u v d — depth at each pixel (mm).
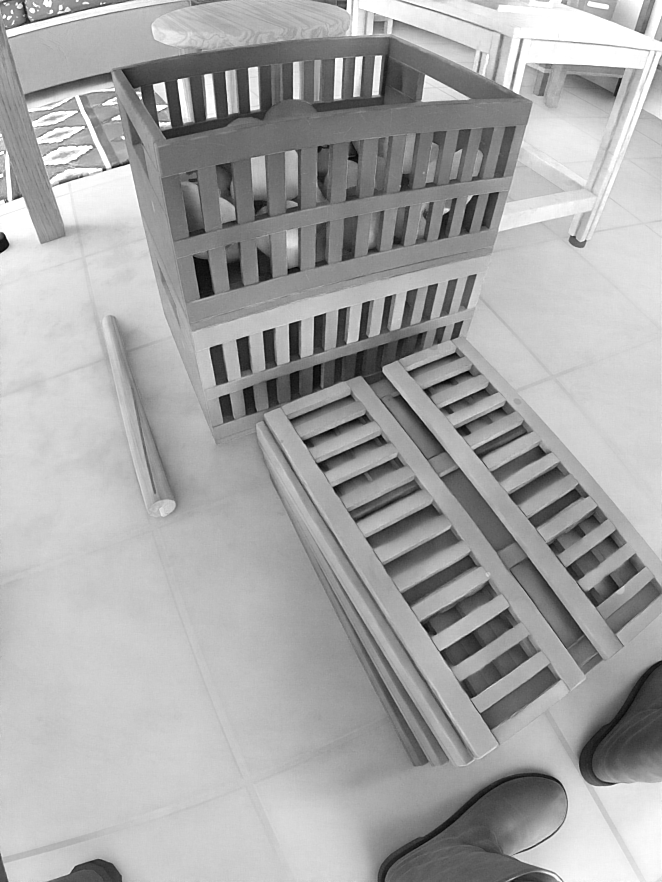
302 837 453
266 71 604
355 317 639
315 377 776
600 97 1808
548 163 1012
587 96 1791
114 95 1603
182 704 531
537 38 586
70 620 579
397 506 510
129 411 722
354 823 461
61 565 620
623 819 446
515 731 385
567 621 477
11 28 1378
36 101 1655
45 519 656
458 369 616
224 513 669
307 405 580
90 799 463
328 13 673
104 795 467
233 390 645
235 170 422
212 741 509
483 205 572
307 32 614
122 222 1071
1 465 703
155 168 416
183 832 451
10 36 1395
